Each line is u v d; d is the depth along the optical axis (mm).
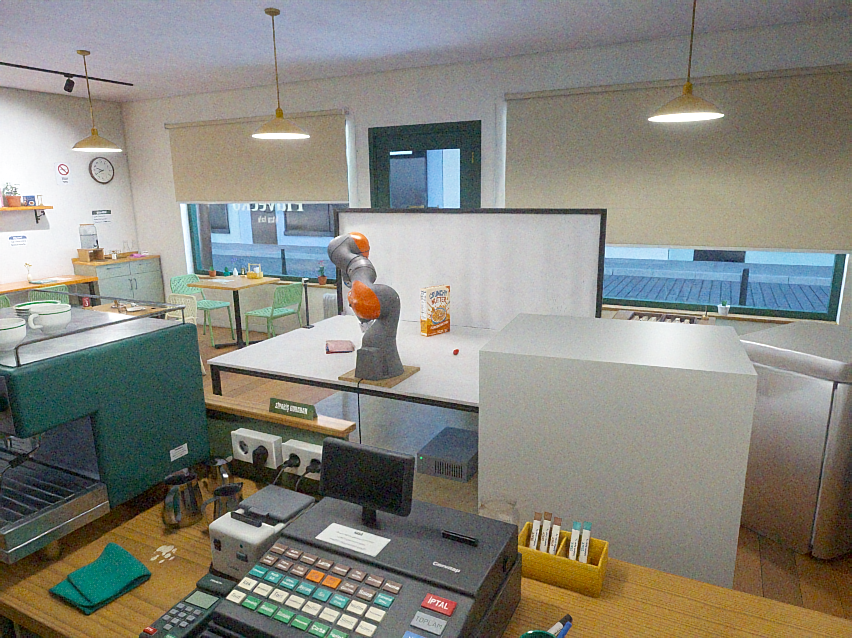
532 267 3639
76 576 1217
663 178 4807
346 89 6011
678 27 4330
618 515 1432
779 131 4383
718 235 4710
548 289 3623
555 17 4026
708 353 1414
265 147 6589
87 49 4730
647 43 4690
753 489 2896
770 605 1136
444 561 1005
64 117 6935
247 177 6793
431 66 5547
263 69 5615
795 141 4351
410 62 5400
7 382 1165
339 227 4208
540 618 1111
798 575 2619
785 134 4370
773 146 4419
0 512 1251
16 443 1513
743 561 2722
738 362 1340
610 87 4806
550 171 5210
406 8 3775
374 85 5858
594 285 3491
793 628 1077
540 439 1463
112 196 7565
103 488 1359
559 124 5093
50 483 1374
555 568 1190
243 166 6787
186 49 4779
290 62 5324
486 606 980
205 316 7084
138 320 1588
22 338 1316
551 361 1409
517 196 5392
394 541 1064
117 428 1377
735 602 1146
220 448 1713
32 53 4837
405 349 3388
